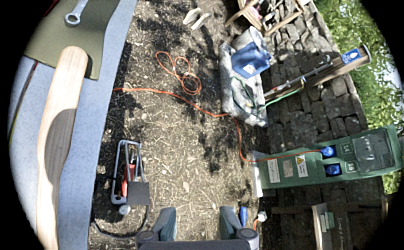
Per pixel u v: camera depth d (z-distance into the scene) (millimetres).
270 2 2375
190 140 1154
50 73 186
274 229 1527
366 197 1156
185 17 1527
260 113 1859
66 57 172
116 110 875
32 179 149
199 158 1163
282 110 1894
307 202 1486
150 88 1058
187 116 1199
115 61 251
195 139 1187
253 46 1551
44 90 177
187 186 1025
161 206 892
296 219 1521
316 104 1626
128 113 917
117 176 791
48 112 149
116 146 827
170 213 139
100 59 233
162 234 109
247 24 2610
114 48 256
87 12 235
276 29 2058
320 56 1685
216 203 1151
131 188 637
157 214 865
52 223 126
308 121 1649
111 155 799
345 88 1451
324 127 1529
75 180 178
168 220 128
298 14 1848
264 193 1500
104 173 755
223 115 1486
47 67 184
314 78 1551
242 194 1352
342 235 1097
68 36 208
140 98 991
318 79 1553
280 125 1883
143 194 656
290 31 2011
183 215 960
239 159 1460
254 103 1798
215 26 1863
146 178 884
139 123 943
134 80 997
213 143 1299
